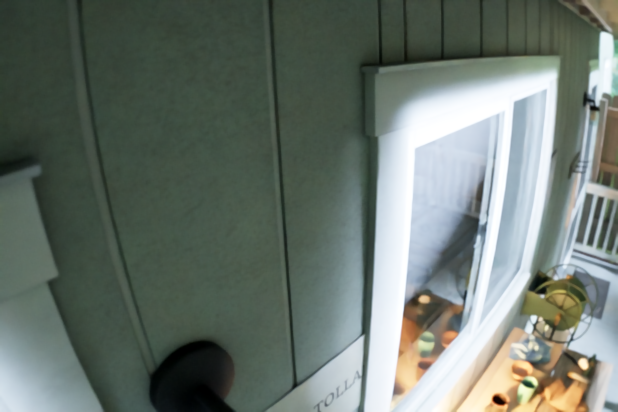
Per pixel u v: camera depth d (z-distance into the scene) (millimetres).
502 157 1100
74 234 320
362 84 544
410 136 685
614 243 3756
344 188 571
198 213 409
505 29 908
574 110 2056
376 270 666
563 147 1922
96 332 353
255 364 531
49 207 298
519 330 1914
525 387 1491
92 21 284
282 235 513
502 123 1061
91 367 355
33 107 269
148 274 383
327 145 524
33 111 270
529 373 1578
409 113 614
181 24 341
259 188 460
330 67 492
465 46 750
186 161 385
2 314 269
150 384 411
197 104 377
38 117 274
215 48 374
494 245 1240
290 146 478
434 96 660
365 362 749
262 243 484
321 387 663
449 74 684
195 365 425
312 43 460
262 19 402
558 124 1681
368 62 542
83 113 306
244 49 397
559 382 1494
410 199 738
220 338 473
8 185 254
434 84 652
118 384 382
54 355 311
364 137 576
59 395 319
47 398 310
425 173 3456
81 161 310
